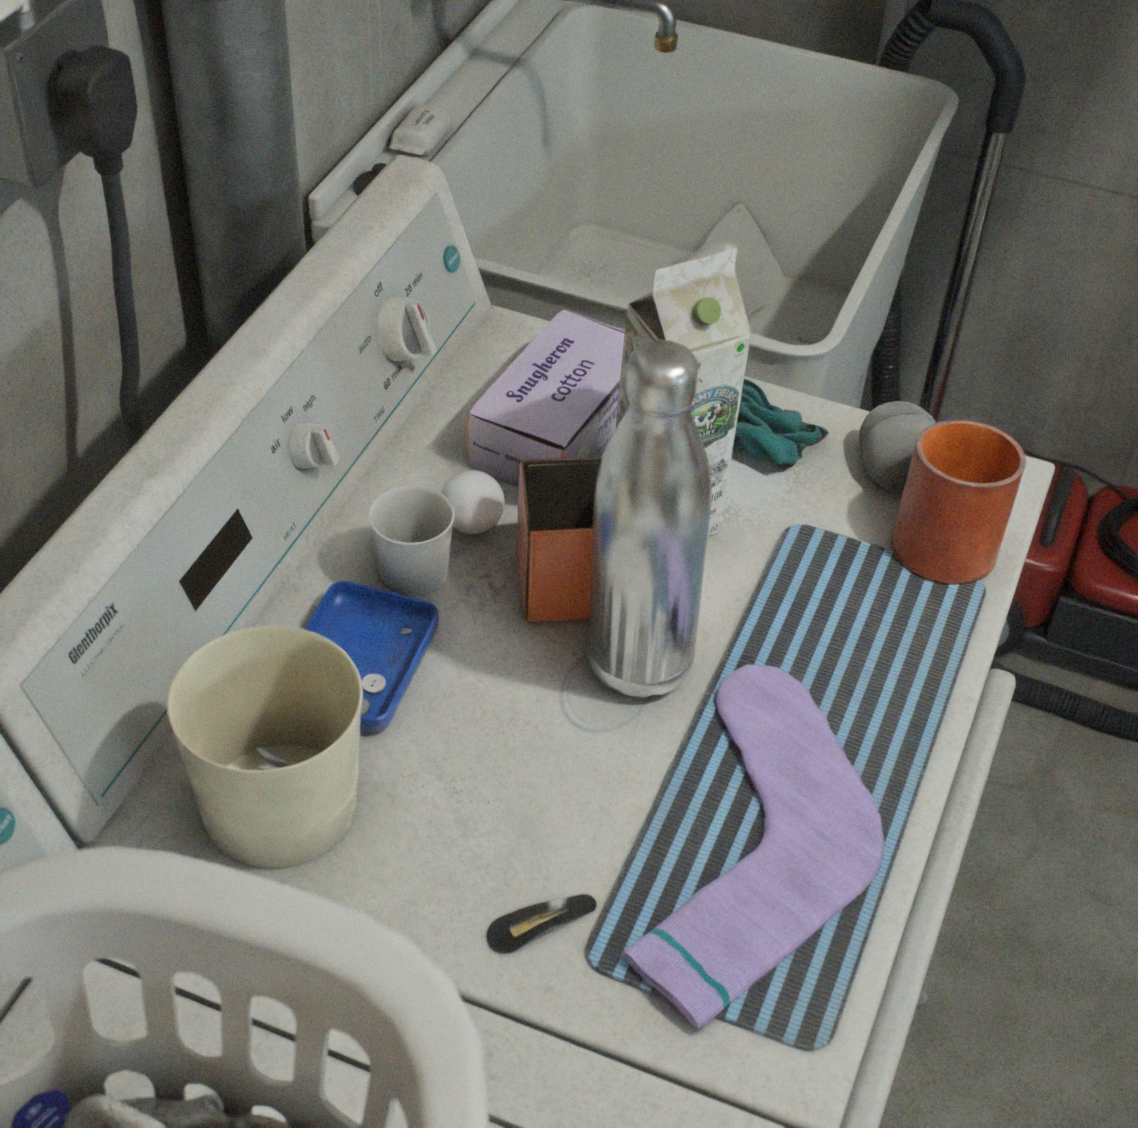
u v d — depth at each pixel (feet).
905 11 7.458
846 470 4.897
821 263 7.438
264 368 4.427
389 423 4.912
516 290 5.874
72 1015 3.052
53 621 3.813
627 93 7.294
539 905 3.833
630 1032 3.652
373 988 2.818
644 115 7.327
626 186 7.575
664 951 3.726
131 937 2.951
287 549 4.518
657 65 7.161
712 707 4.257
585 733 4.207
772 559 4.620
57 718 3.822
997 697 5.064
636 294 7.441
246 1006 2.975
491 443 4.739
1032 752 8.077
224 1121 3.082
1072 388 8.400
